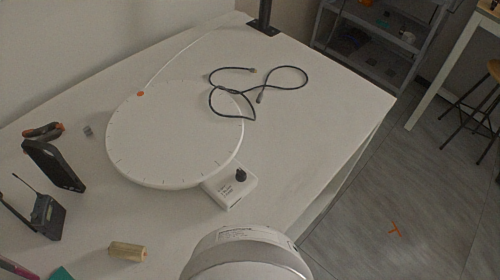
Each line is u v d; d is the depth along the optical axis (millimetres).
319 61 869
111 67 786
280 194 570
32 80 711
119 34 859
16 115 725
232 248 130
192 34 917
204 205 542
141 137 567
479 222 1350
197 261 131
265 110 714
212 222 522
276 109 720
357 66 1789
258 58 852
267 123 687
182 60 822
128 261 460
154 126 587
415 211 1383
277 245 139
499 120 1743
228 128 598
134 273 449
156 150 550
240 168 530
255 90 759
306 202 562
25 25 611
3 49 597
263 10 902
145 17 895
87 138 619
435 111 1902
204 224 518
